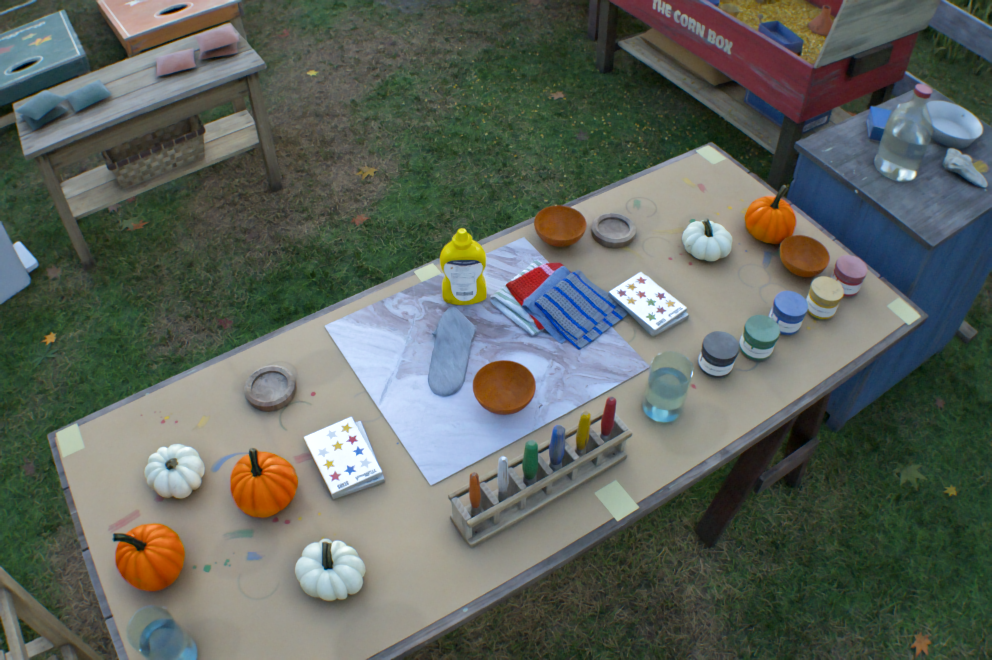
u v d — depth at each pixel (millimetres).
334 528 1423
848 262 1753
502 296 1757
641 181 2053
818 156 1996
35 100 2588
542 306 1715
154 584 1285
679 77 3453
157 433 1561
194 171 3323
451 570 1366
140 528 1324
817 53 2968
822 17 3052
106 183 2952
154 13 3840
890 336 1694
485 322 1740
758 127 3201
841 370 1635
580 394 1609
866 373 2159
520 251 1883
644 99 3588
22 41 3940
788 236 1850
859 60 2709
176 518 1433
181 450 1469
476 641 1996
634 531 2200
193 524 1426
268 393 1614
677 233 1920
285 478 1406
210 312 2778
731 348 1594
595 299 1755
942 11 3101
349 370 1663
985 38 2970
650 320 1706
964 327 2627
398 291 1809
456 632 2016
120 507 1447
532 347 1692
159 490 1428
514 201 3134
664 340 1700
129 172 2877
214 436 1557
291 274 2878
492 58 3848
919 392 2475
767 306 1758
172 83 2733
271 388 1622
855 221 1981
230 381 1648
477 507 1365
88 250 2894
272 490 1387
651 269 1841
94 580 1346
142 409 1601
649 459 1506
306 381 1646
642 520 2218
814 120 3155
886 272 1952
